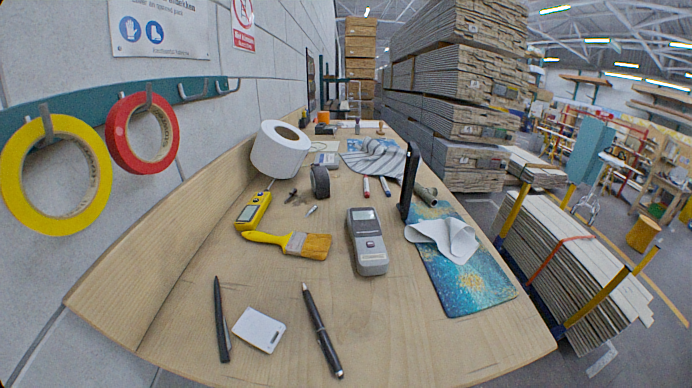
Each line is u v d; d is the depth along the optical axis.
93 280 0.104
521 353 0.152
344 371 0.165
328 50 3.181
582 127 2.110
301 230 0.368
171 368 0.132
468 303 0.224
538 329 0.171
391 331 0.205
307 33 1.333
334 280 0.273
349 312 0.229
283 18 0.760
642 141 1.467
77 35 0.070
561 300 0.718
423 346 0.185
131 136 0.186
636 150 3.532
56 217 0.068
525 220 1.119
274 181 0.543
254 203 0.402
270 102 0.749
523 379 0.572
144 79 0.183
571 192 1.078
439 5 1.458
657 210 1.190
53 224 0.064
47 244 0.070
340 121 1.343
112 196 0.161
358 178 0.562
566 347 0.621
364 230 0.328
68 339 0.065
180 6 0.207
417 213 0.411
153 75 0.205
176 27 0.218
